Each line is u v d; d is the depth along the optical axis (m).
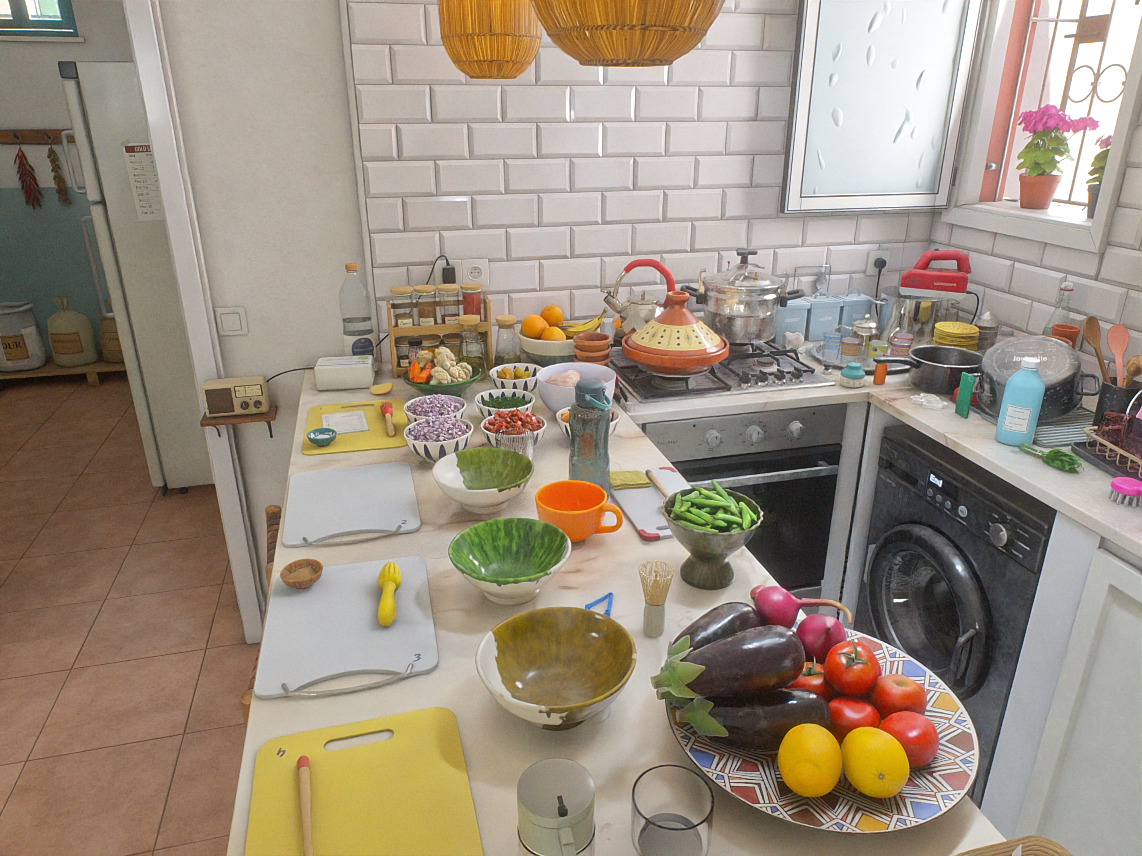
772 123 2.529
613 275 2.576
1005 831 1.897
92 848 1.972
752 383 2.283
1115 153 2.084
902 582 2.284
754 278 2.435
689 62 2.392
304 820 0.882
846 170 2.566
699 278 2.505
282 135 2.217
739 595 1.314
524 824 0.784
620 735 1.024
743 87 2.467
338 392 2.230
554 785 0.791
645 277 2.607
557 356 2.363
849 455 2.331
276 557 1.424
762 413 2.177
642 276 2.603
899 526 2.204
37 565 3.174
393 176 2.297
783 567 2.397
